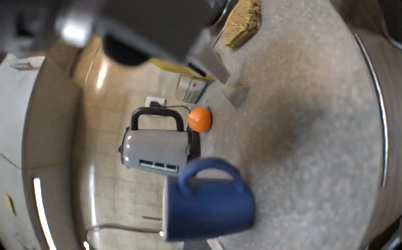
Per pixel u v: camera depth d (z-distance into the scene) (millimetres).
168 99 610
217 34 345
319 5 63
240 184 129
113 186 476
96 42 539
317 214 59
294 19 97
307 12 79
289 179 95
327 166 65
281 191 100
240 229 115
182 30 58
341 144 57
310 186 74
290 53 109
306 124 90
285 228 81
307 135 87
